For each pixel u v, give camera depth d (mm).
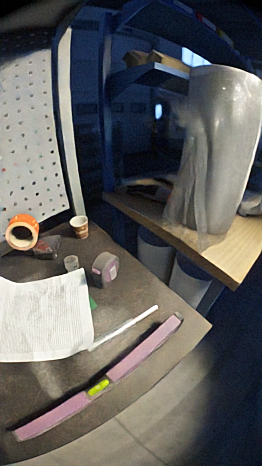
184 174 457
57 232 558
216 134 311
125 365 247
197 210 483
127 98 3364
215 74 197
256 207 616
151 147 4987
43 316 344
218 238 521
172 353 306
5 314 336
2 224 410
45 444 157
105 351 306
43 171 414
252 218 633
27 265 452
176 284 817
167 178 777
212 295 547
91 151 1927
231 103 236
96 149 1953
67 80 252
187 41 284
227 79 193
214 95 241
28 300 368
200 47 317
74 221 519
